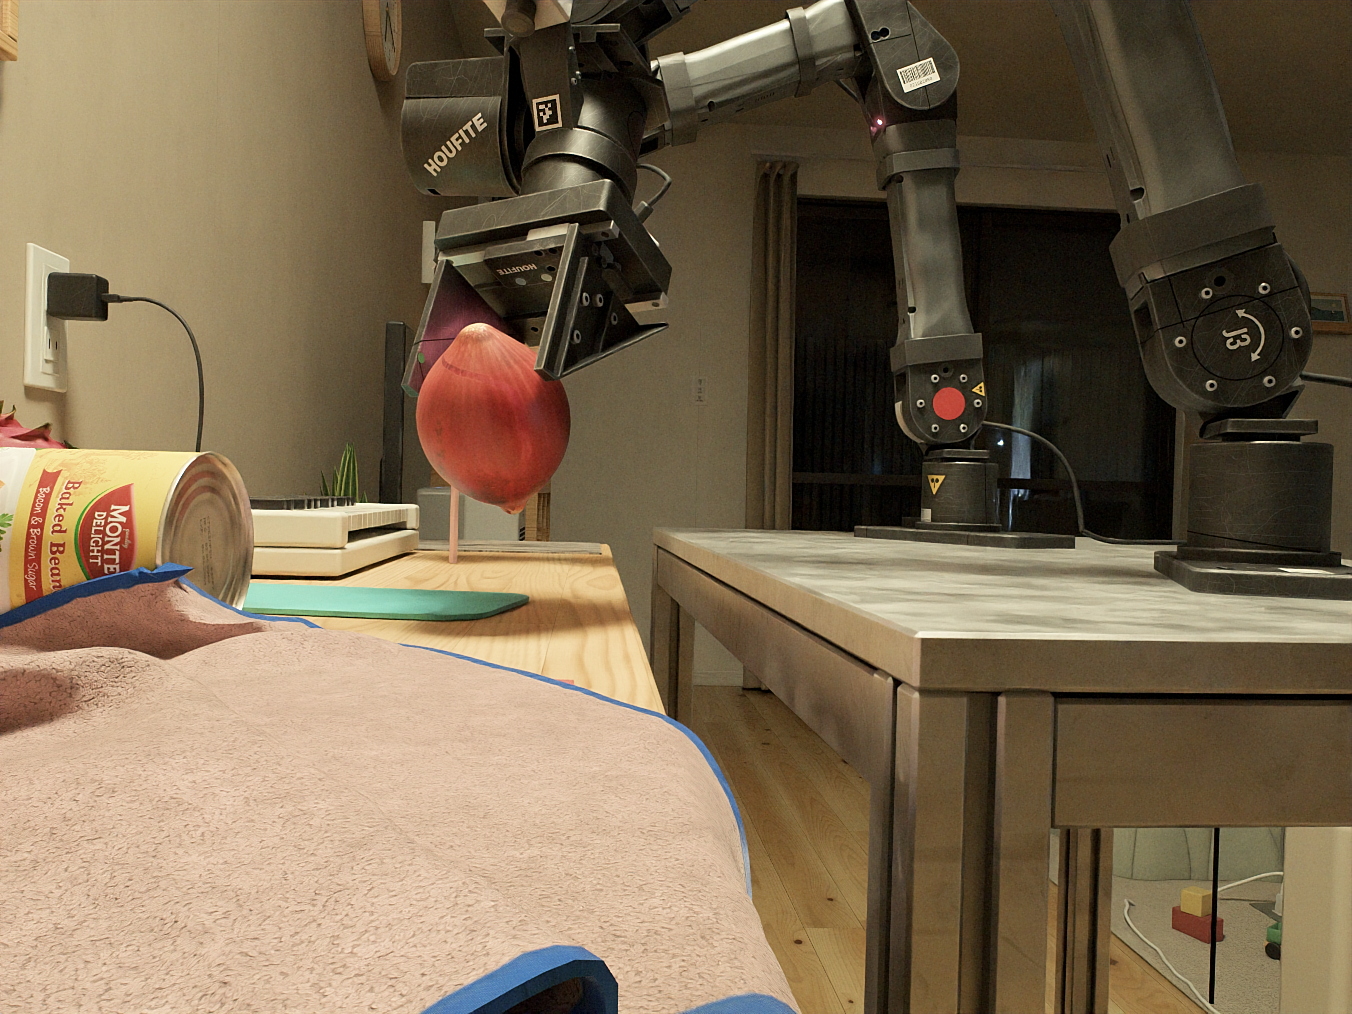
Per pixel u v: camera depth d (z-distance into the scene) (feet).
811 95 13.923
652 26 2.067
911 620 1.083
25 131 3.079
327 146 6.507
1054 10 1.894
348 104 7.022
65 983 0.463
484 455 1.610
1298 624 1.144
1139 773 1.021
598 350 1.740
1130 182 1.747
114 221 3.662
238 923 0.494
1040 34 11.919
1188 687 1.018
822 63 2.989
